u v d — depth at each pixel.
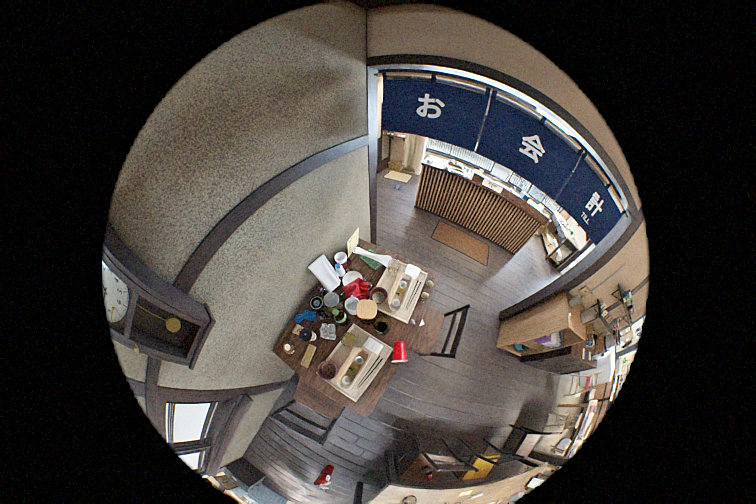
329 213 0.862
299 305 0.973
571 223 1.500
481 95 0.294
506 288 1.757
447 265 1.961
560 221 1.612
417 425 0.976
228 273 0.421
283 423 0.500
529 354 1.066
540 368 1.013
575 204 0.324
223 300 0.422
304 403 0.810
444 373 1.271
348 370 0.754
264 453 0.557
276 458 0.560
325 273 0.960
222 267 0.388
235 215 0.360
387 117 0.641
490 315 1.572
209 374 0.340
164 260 0.155
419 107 0.515
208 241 0.296
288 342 0.806
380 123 2.303
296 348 0.813
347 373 0.744
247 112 0.190
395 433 0.936
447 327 1.536
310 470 0.554
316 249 0.908
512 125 0.329
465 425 0.894
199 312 0.263
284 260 0.698
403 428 0.966
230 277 0.434
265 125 0.276
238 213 0.368
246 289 0.529
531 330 0.912
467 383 1.178
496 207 1.719
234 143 0.229
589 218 0.270
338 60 0.226
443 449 0.688
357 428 0.972
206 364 0.332
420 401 1.127
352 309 0.955
